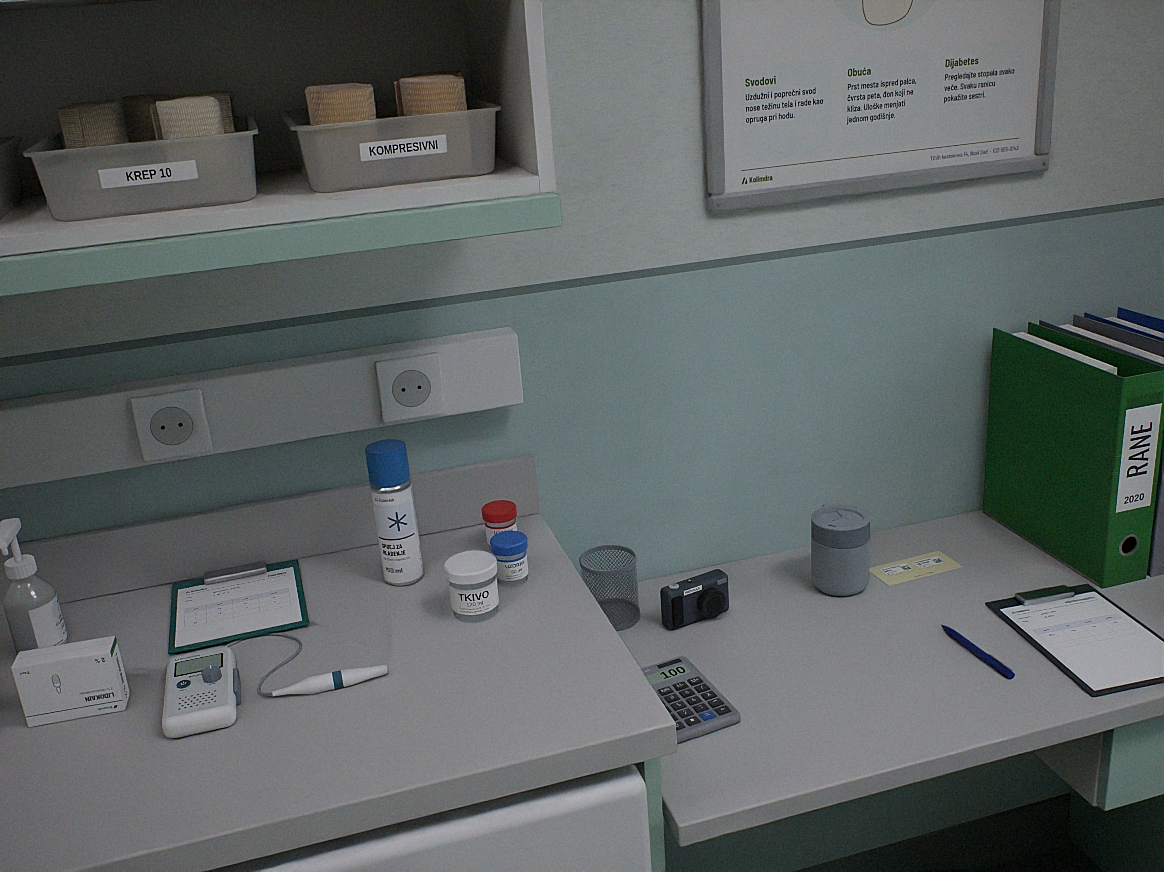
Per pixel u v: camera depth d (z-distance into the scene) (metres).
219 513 1.507
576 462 1.655
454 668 1.274
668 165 1.551
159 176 1.118
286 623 1.380
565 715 1.175
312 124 1.178
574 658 1.276
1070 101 1.701
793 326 1.687
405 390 1.487
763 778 1.291
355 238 1.139
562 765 1.126
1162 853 1.960
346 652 1.322
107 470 1.418
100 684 1.223
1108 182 1.767
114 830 1.055
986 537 1.803
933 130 1.644
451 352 1.498
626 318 1.605
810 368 1.718
